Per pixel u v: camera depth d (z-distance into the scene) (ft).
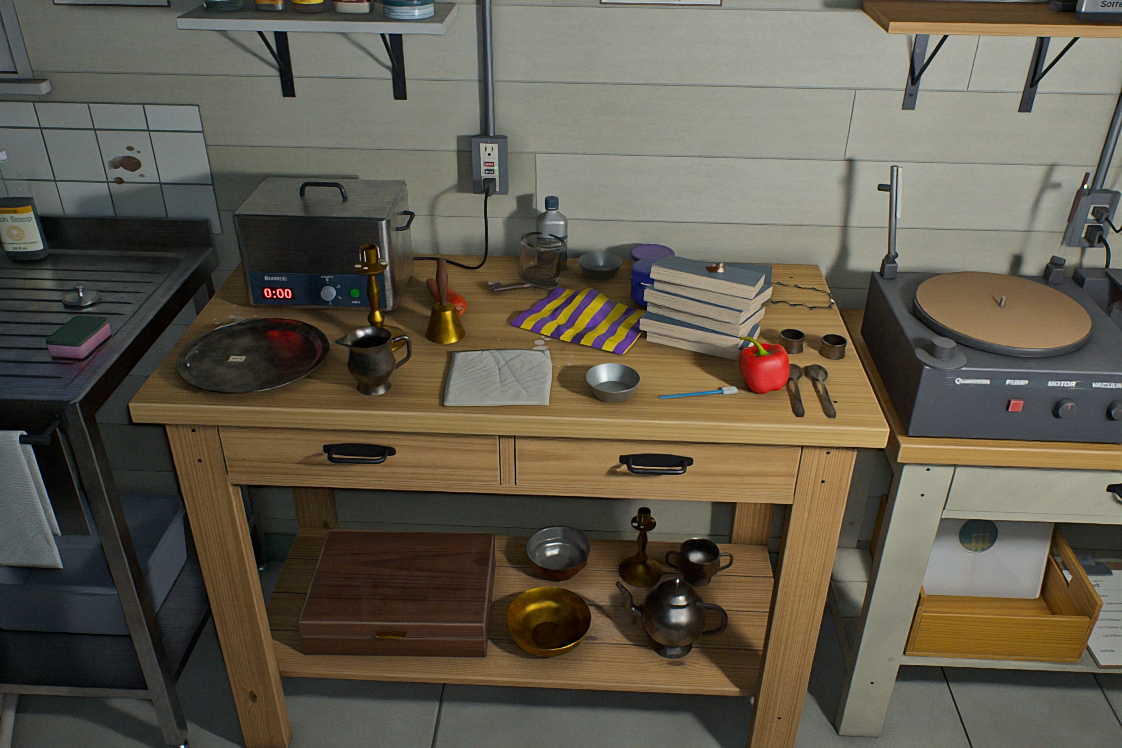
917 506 5.642
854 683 6.448
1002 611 6.827
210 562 5.689
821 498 5.231
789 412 4.939
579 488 5.271
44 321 5.748
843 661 7.311
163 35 5.959
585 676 6.339
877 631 6.186
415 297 6.016
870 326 6.026
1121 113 5.880
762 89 5.964
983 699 7.016
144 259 6.515
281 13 5.463
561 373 5.248
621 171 6.282
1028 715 6.898
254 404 4.955
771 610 5.767
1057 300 5.544
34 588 6.304
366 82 6.054
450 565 6.785
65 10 5.907
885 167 6.187
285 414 4.941
